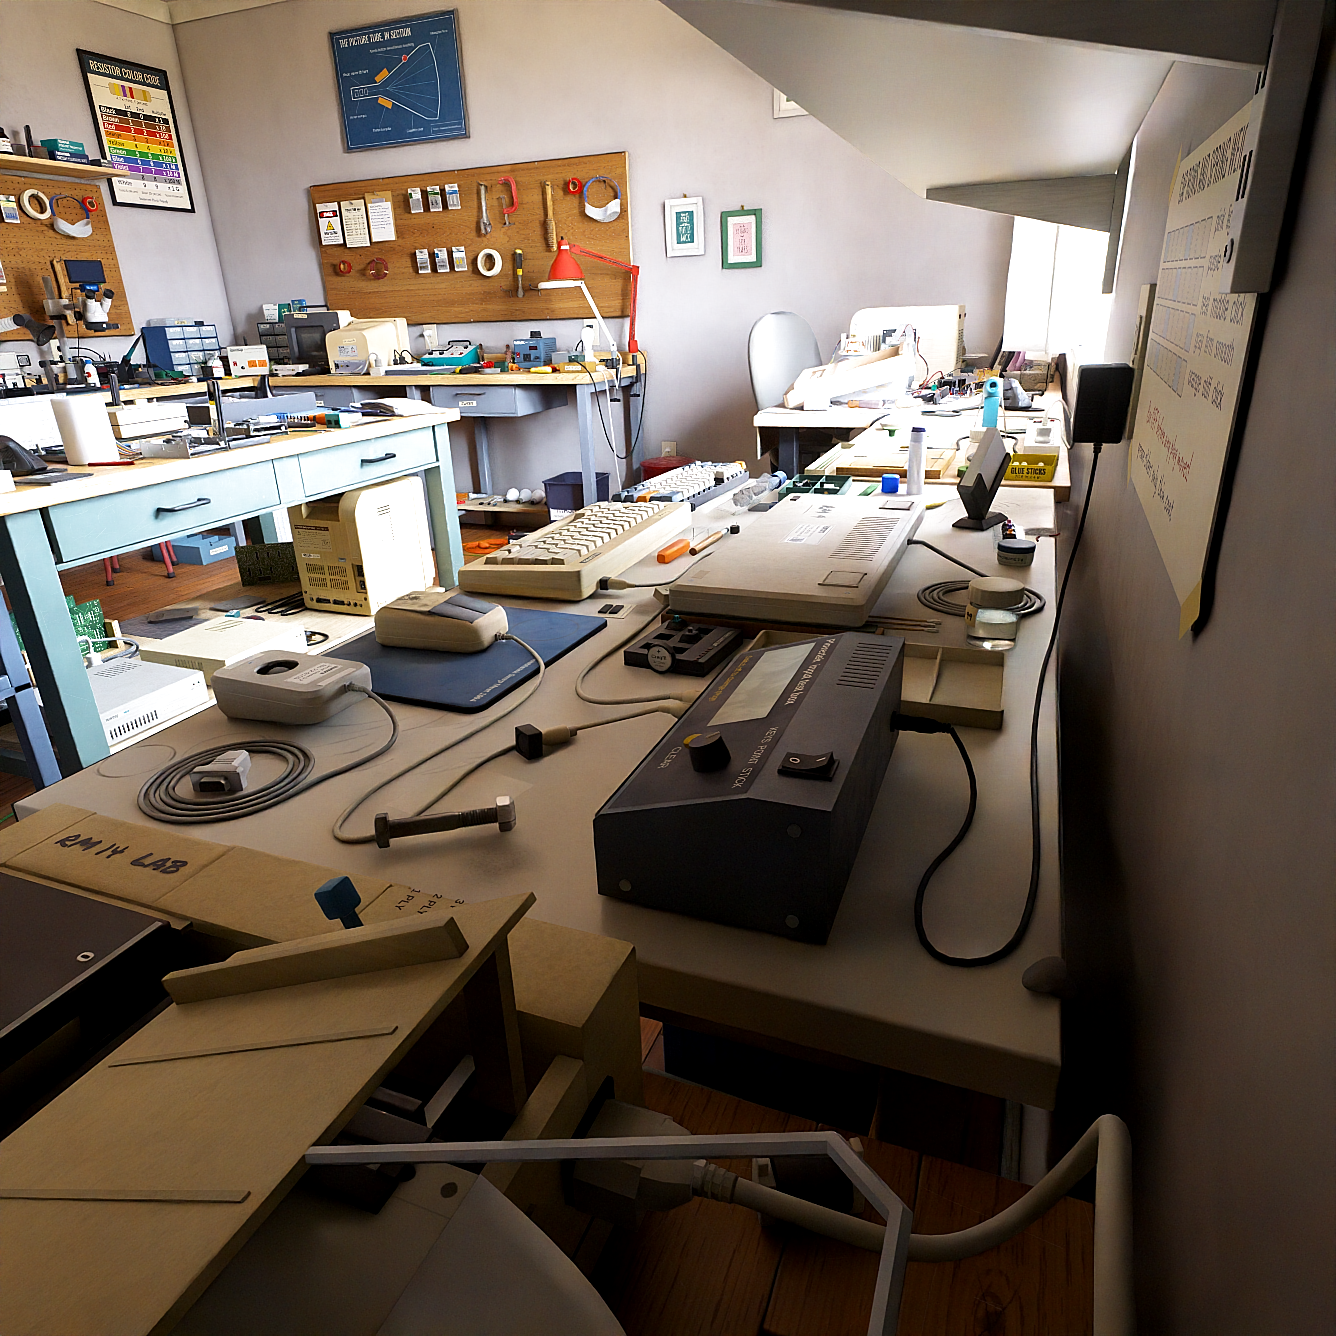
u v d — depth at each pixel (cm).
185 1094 20.1
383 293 435.7
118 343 422.3
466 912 23.1
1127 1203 17.6
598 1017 27.4
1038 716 59.1
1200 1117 28.5
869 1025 35.3
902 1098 39.9
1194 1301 26.8
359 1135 23.8
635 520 104.5
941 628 76.2
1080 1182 52.7
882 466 142.8
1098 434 72.4
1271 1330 20.5
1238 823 28.0
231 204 453.2
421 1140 23.6
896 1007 35.5
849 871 43.0
